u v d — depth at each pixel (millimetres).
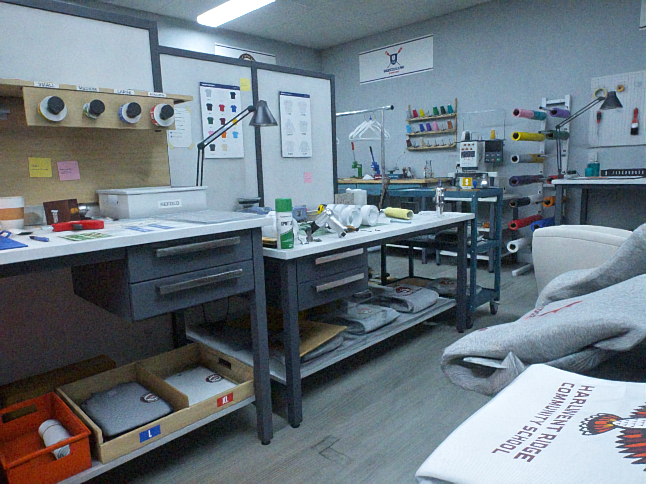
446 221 2563
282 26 5307
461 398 2101
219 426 1941
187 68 2584
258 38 5677
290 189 3211
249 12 4794
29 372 1837
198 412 1617
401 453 1717
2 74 1688
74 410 1537
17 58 1716
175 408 1663
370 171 6124
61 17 1807
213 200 2779
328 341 2170
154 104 1811
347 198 3108
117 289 1425
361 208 2375
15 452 1465
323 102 3364
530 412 444
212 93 2696
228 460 1712
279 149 3109
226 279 1588
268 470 1647
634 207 4084
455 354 717
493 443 387
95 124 1663
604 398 441
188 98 1908
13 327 1784
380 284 3586
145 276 1380
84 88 1622
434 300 2828
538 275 2453
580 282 875
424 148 5409
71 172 1859
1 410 1508
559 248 2229
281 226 1750
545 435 396
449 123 5114
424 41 5302
